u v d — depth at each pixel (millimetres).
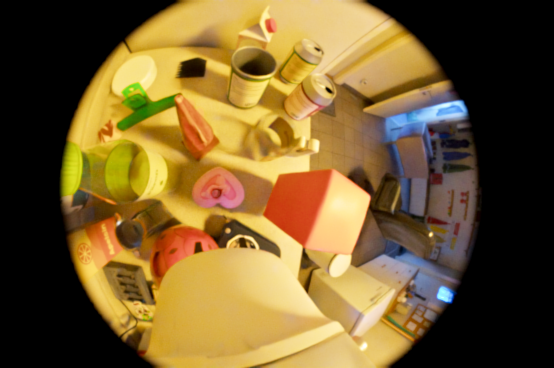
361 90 1451
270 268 57
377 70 984
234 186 224
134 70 142
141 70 150
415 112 2235
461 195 1284
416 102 1031
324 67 299
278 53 268
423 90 725
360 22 121
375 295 890
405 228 743
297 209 148
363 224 1755
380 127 1808
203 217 255
